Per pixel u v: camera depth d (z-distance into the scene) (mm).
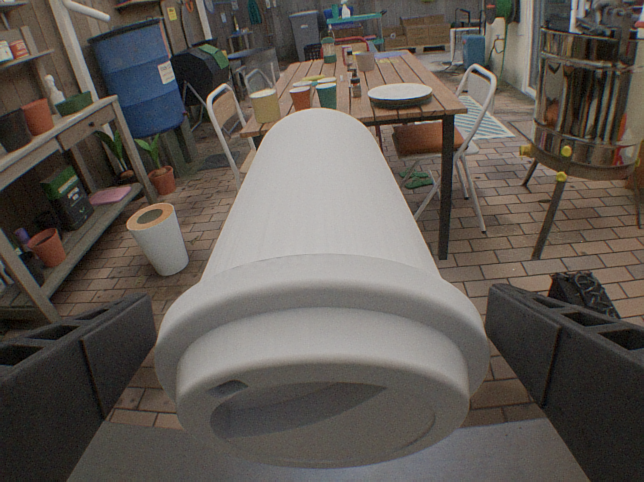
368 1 6638
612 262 1497
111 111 2143
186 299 81
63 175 1992
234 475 266
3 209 1847
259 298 72
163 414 1258
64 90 2354
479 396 1139
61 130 1704
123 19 3045
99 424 69
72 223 2070
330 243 87
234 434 100
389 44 6275
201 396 79
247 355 71
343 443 102
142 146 2643
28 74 2008
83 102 2003
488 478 233
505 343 86
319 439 100
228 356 73
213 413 94
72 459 58
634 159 1342
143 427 309
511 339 83
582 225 1748
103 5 2732
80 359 65
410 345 73
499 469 237
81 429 62
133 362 85
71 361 62
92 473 273
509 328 85
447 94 1399
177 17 4130
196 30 4686
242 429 101
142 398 1325
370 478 251
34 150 1537
